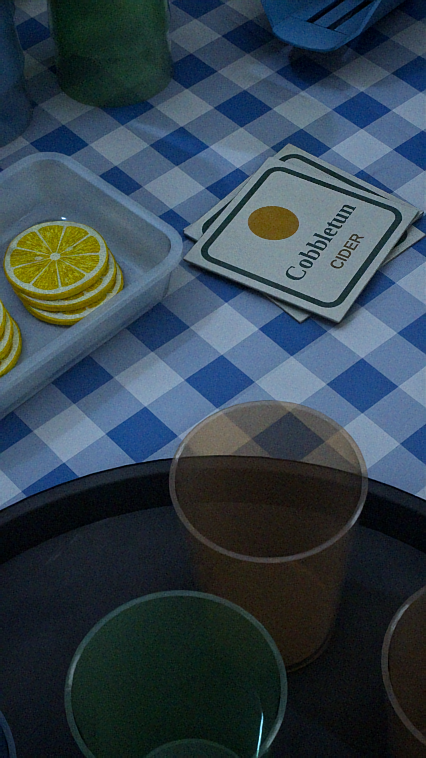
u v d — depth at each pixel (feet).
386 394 2.134
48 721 1.782
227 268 2.299
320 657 1.828
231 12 2.808
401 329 2.222
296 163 2.477
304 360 2.187
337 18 2.693
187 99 2.629
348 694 1.791
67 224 2.331
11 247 2.300
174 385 2.162
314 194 2.411
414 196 2.427
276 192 2.418
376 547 1.937
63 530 1.970
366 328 2.226
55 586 1.915
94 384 2.169
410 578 1.902
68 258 2.277
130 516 1.988
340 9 2.728
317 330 2.228
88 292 2.243
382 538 1.947
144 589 1.906
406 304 2.258
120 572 1.926
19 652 1.850
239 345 2.213
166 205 2.436
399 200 2.403
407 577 1.903
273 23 2.643
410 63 2.674
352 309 2.256
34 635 1.866
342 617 1.866
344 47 2.717
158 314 2.263
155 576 1.920
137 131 2.572
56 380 2.178
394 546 1.937
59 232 2.319
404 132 2.541
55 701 1.800
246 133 2.557
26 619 1.882
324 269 2.289
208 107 2.610
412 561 1.920
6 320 2.208
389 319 2.238
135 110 2.613
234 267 2.300
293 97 2.623
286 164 2.465
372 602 1.879
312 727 1.763
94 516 1.979
